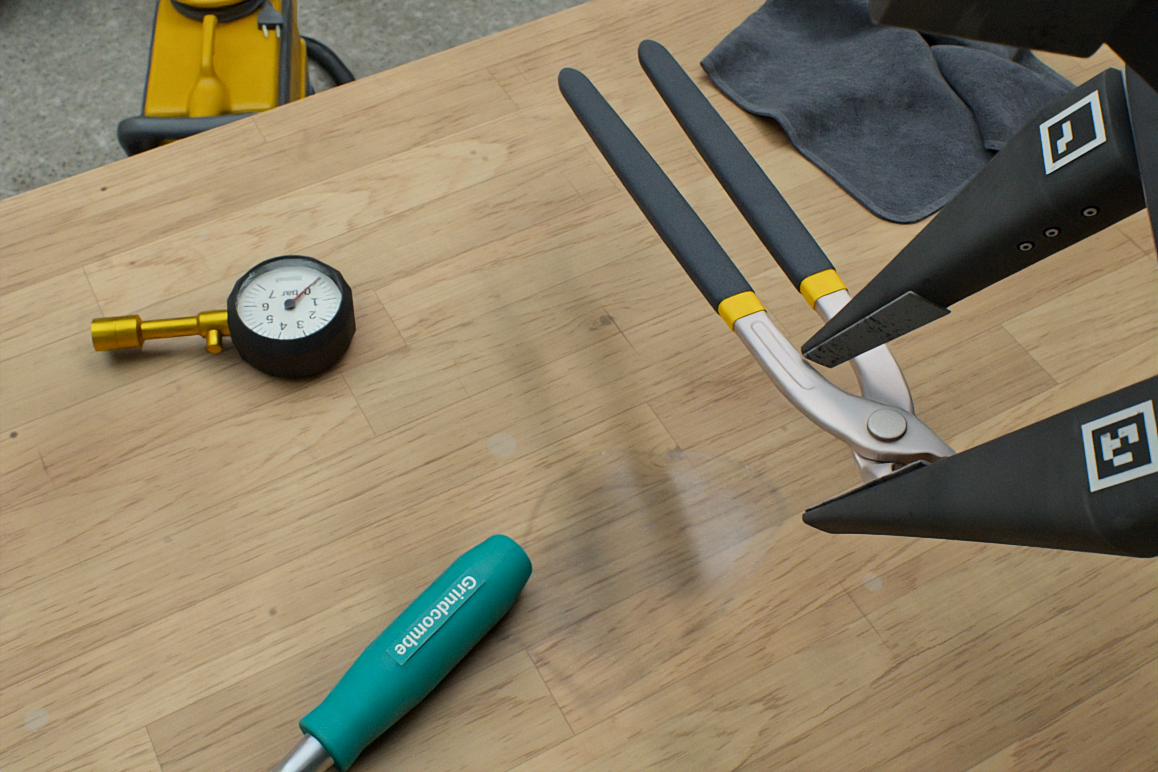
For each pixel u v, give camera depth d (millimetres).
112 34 2064
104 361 582
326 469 546
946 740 474
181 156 663
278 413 564
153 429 559
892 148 659
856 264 617
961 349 585
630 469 546
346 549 523
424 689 464
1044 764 468
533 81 699
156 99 1475
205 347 587
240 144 669
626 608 506
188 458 550
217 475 544
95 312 599
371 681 455
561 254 621
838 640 498
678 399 568
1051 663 492
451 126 677
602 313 599
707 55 695
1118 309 600
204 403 567
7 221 635
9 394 571
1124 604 507
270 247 624
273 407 566
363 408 566
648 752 471
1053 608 506
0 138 1915
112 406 566
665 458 549
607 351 585
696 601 508
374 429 559
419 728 477
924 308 369
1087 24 204
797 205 641
